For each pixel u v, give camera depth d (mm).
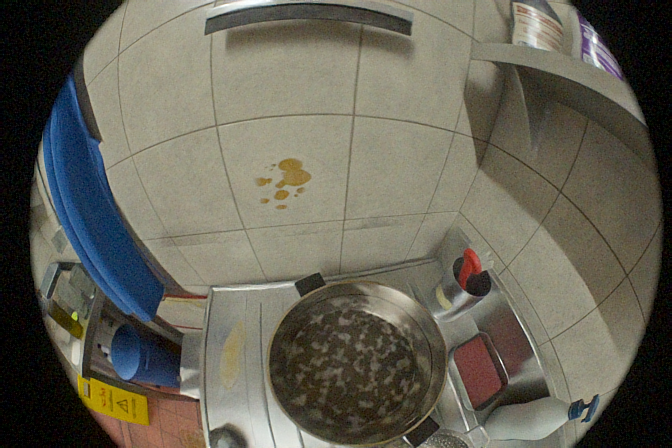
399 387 232
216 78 143
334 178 296
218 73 139
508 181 270
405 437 112
